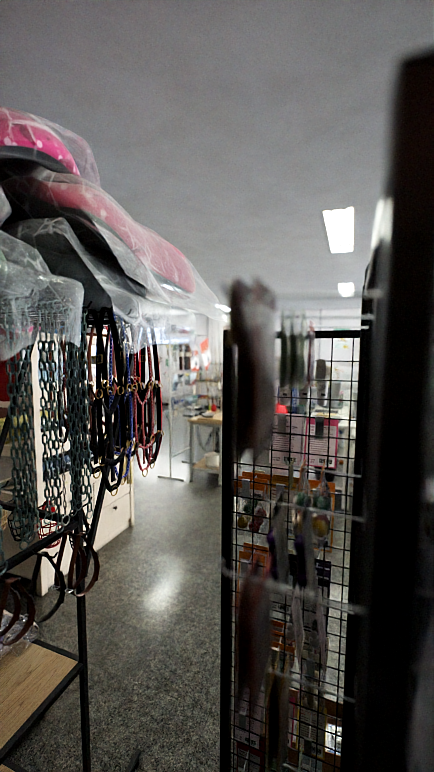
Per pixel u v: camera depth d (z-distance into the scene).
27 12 1.262
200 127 1.898
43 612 2.296
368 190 2.611
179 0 1.215
